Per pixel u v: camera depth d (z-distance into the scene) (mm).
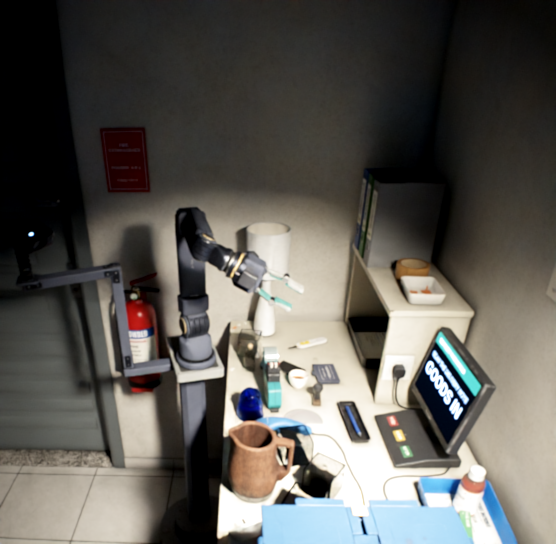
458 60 1436
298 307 2050
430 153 1700
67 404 2538
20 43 1677
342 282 1980
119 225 1907
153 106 1677
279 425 1383
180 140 1731
